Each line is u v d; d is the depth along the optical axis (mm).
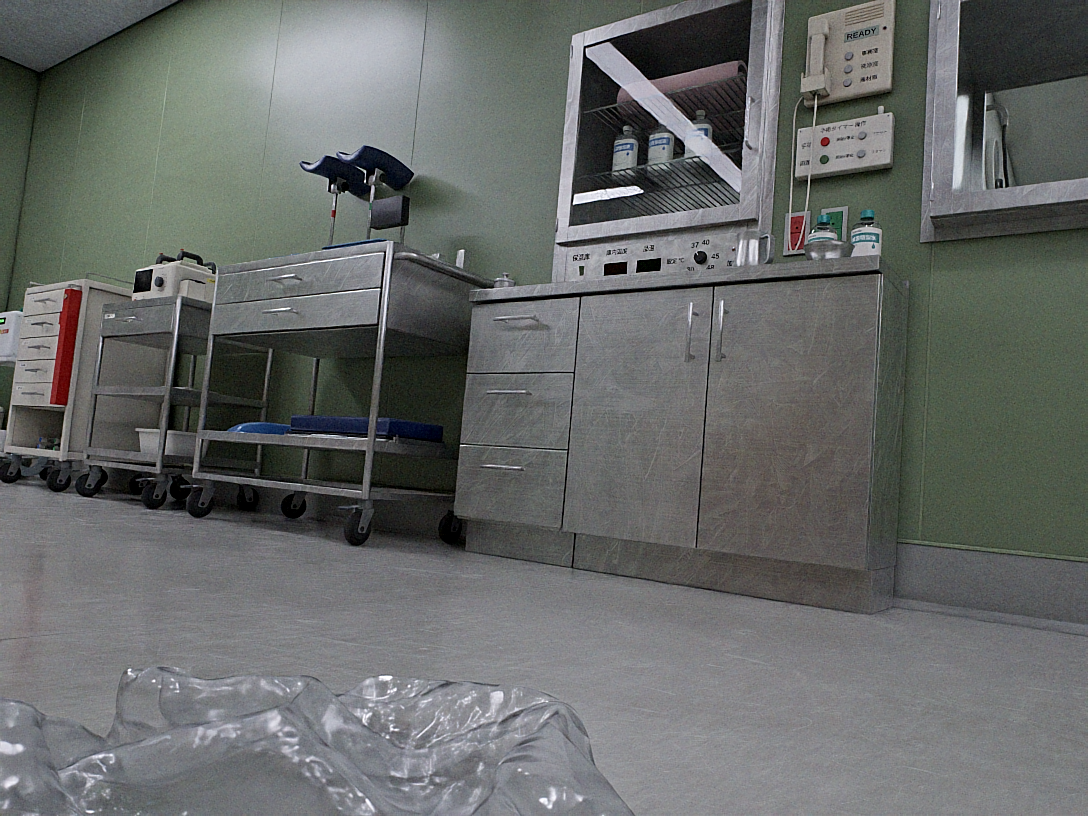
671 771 685
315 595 1423
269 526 2733
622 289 2146
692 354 2008
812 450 1823
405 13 3291
